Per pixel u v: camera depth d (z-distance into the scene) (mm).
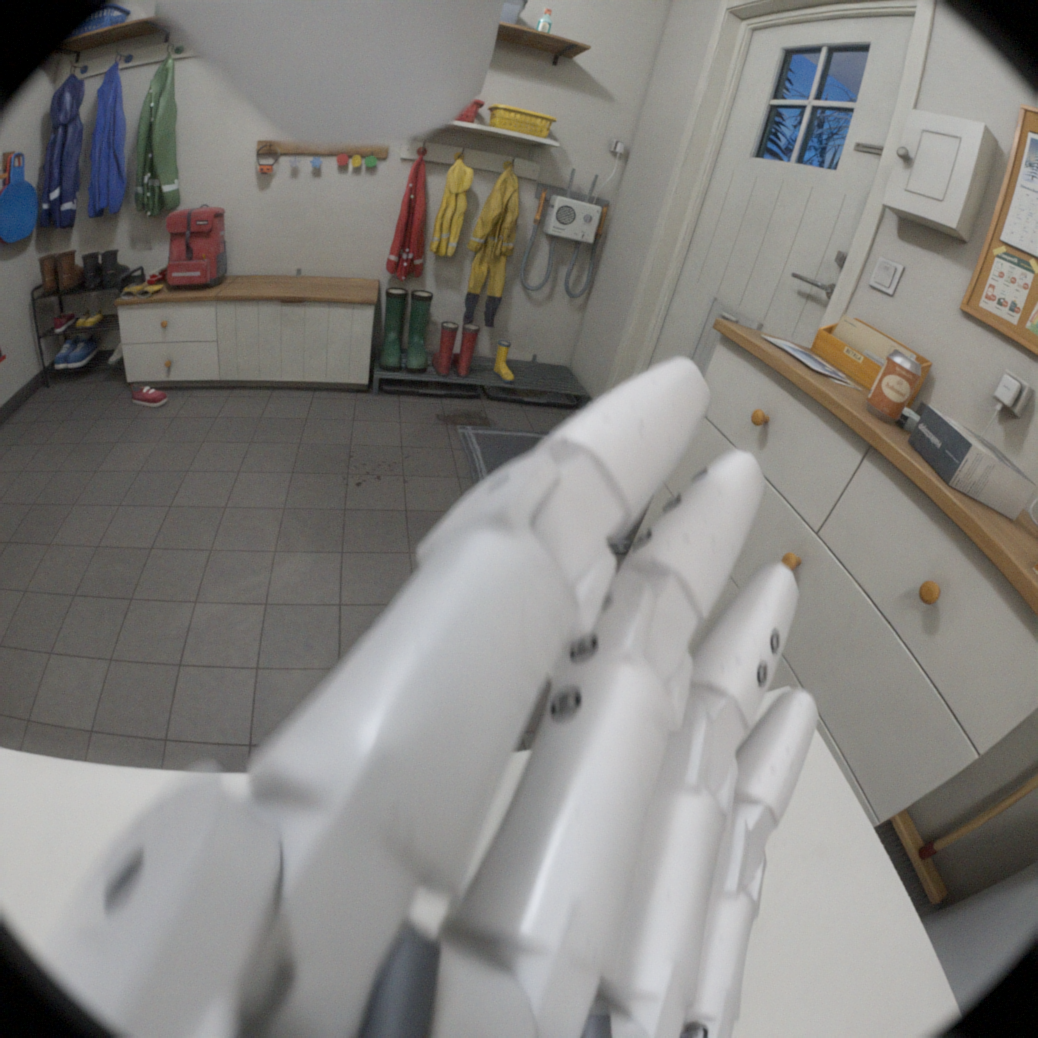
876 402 647
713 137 1497
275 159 1636
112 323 1686
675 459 60
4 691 668
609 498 52
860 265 935
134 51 985
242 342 1806
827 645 690
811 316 1245
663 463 57
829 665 681
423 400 2209
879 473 607
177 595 1075
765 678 65
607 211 2184
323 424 1870
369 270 2120
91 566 1040
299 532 1373
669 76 1582
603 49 1599
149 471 1404
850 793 274
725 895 50
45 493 1170
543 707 1108
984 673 420
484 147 1855
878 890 210
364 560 1351
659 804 50
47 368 1673
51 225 1356
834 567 689
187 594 1088
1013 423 623
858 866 226
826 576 704
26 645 783
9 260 1142
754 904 51
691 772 51
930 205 659
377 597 1258
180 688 889
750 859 57
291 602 1170
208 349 1773
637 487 53
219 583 1148
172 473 1428
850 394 734
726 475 72
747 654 65
